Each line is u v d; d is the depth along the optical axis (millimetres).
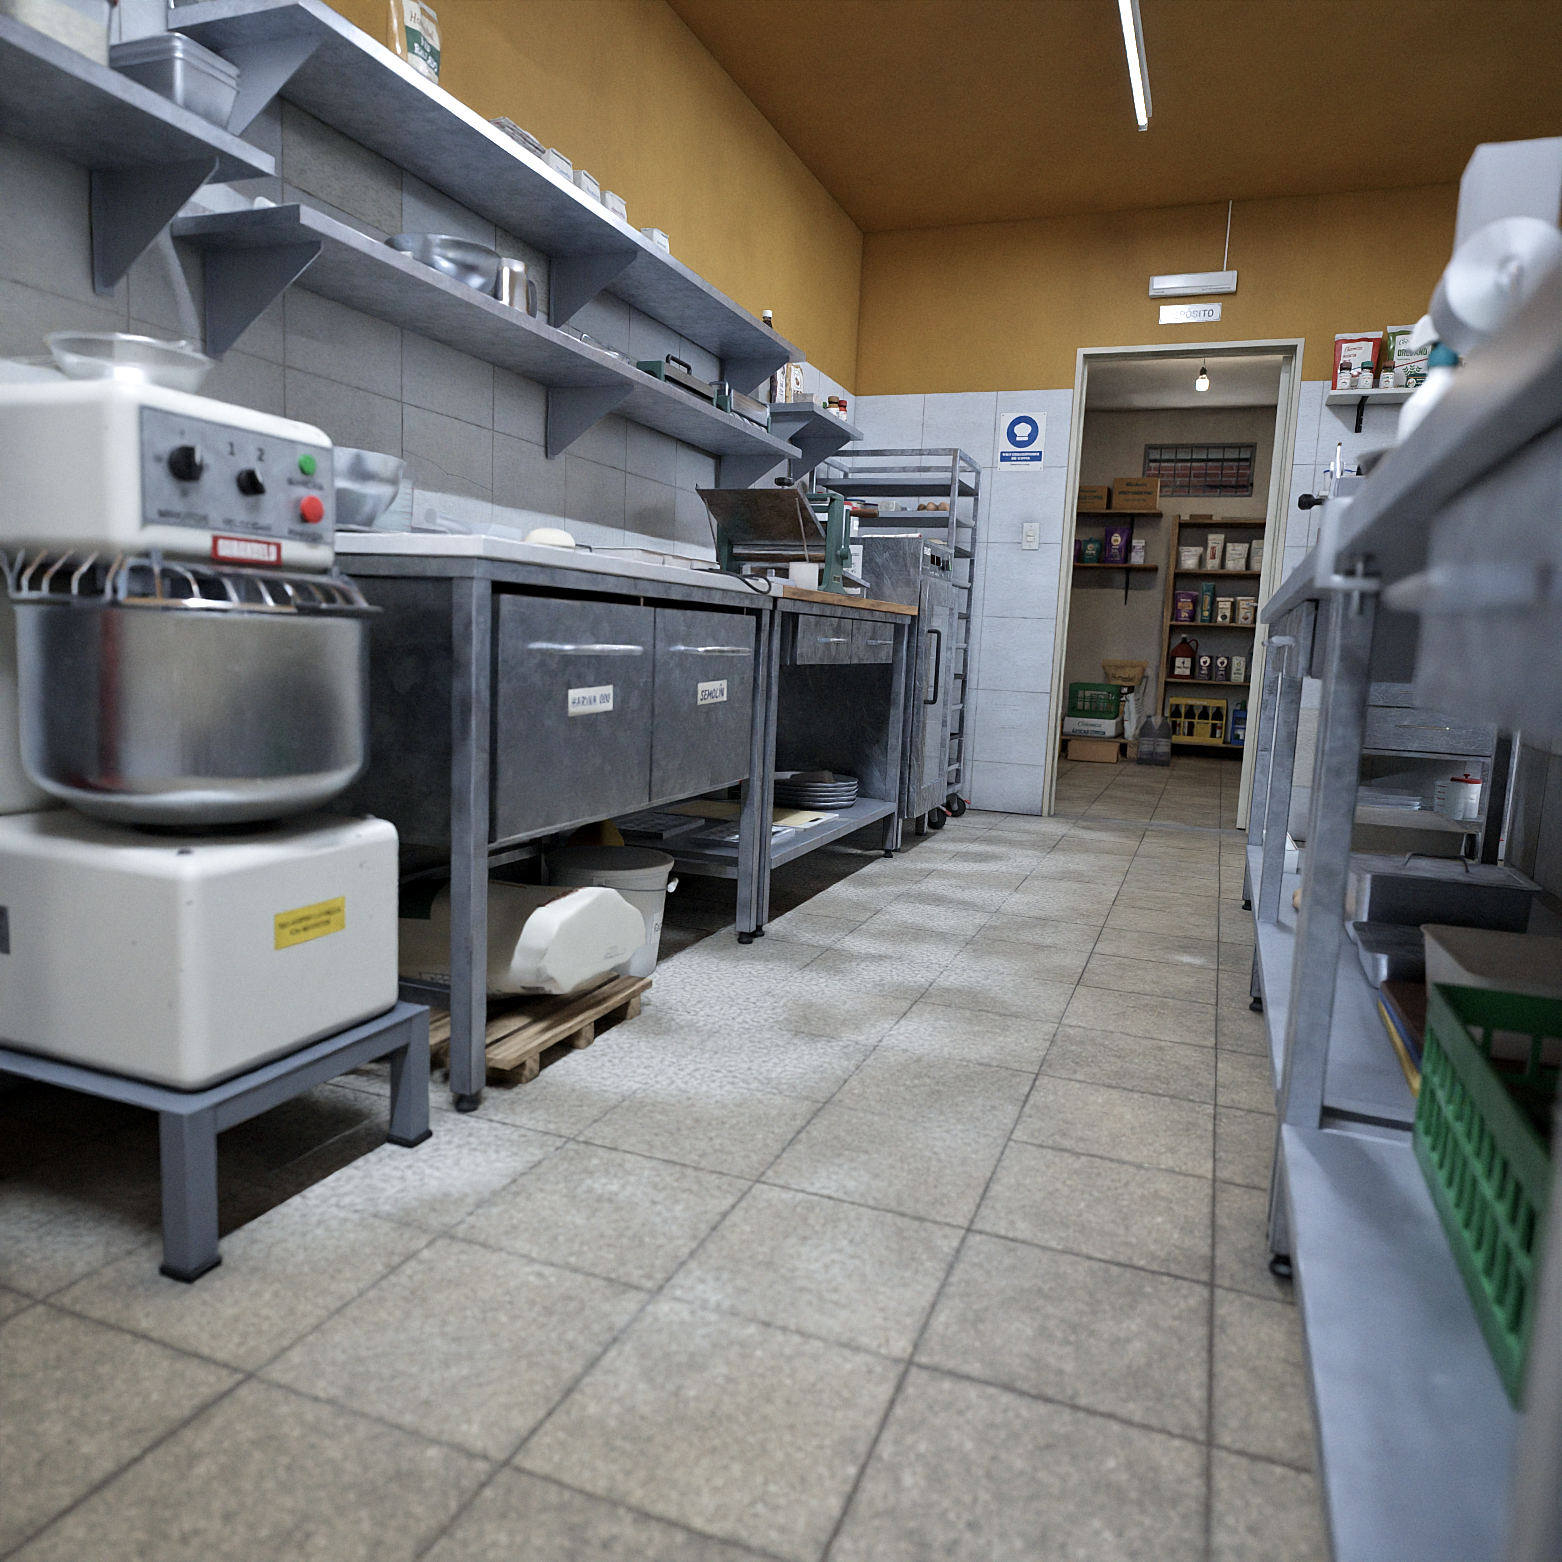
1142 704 8931
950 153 4308
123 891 1303
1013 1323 1283
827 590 3469
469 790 1696
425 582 1762
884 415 5242
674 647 2284
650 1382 1154
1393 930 2105
